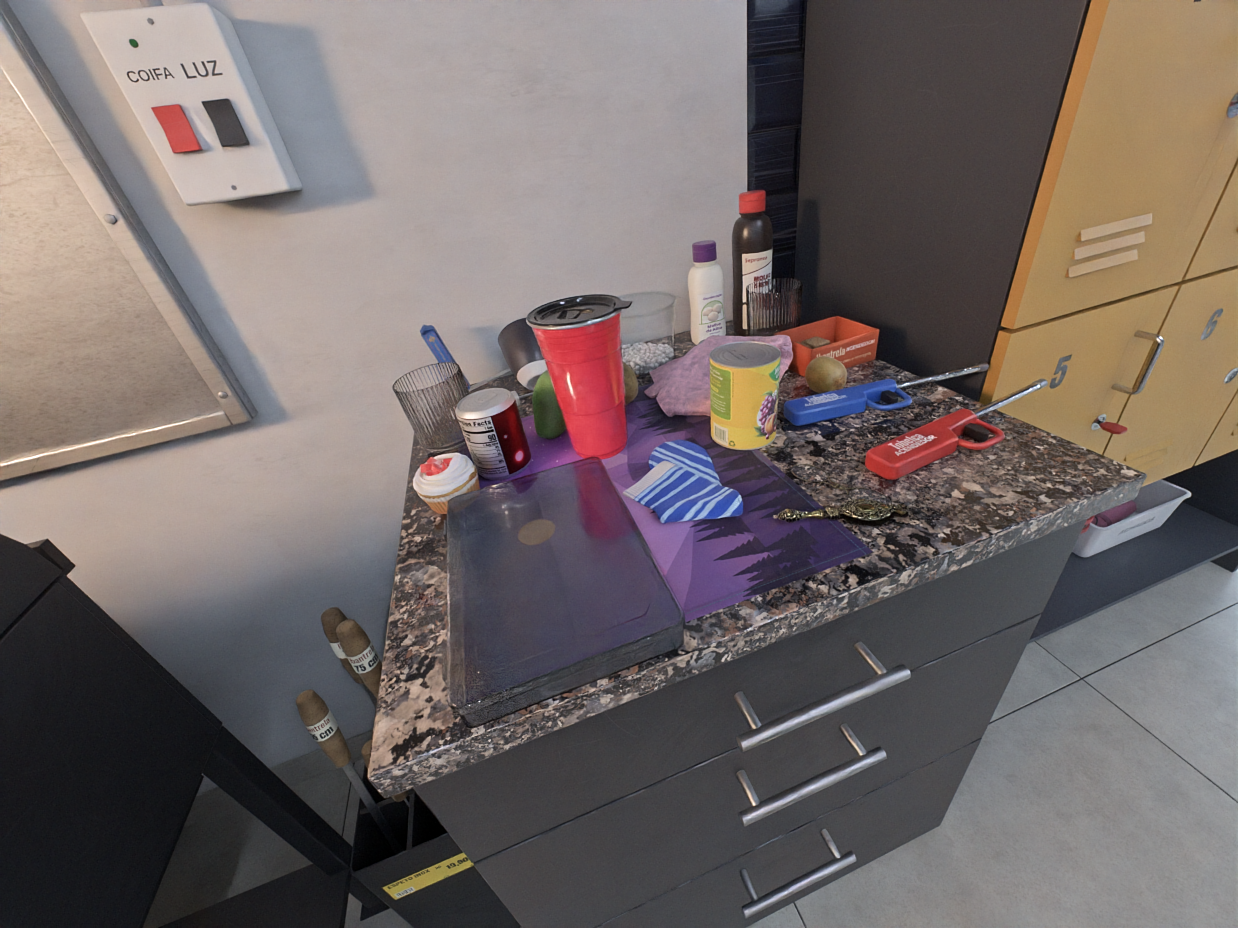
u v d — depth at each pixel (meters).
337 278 0.720
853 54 0.683
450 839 0.692
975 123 0.554
